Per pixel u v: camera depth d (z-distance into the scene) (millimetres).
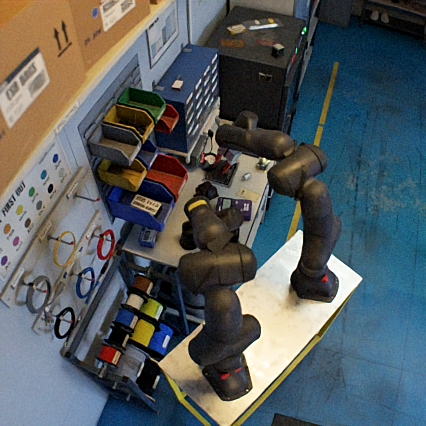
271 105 2284
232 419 1488
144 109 1533
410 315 2707
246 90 2256
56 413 1709
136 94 1610
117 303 2167
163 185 1777
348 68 4293
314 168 1354
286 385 2448
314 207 1352
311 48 4266
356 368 2504
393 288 2827
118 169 1639
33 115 691
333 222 1450
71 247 1535
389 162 3512
